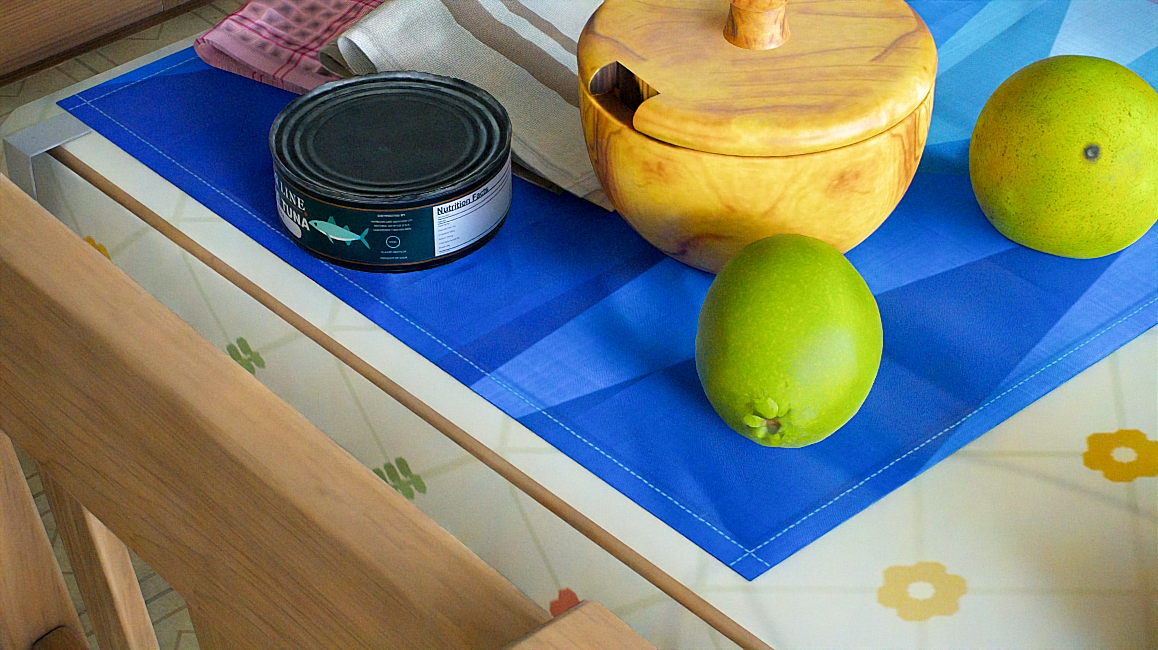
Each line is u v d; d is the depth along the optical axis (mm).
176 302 959
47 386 740
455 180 912
